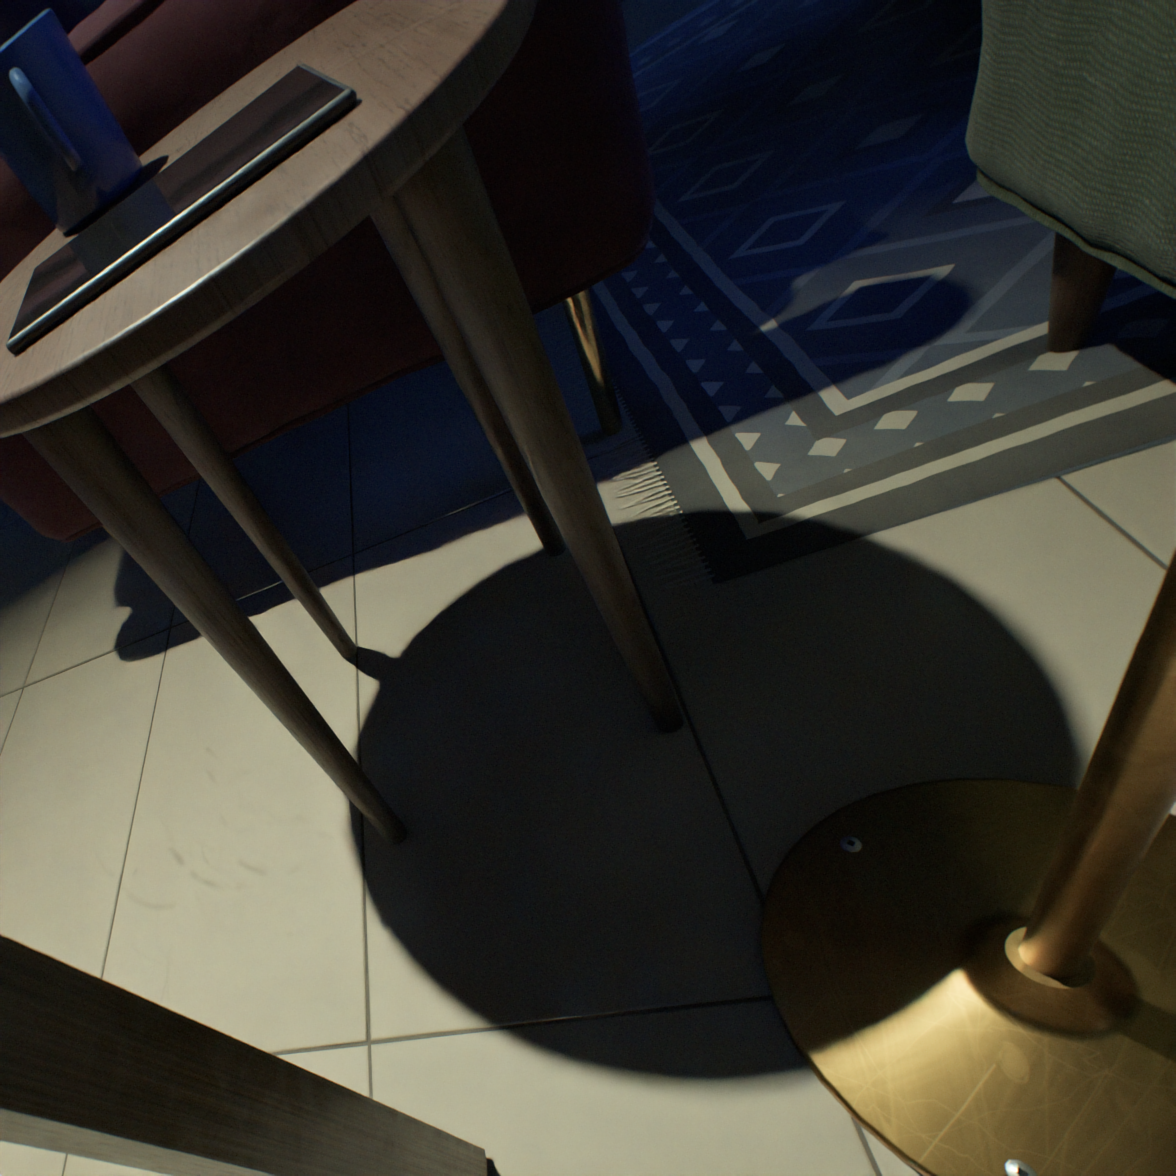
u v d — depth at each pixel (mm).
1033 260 727
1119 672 502
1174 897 416
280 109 364
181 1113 268
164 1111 262
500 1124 523
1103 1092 386
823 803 540
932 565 604
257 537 738
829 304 827
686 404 847
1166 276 461
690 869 559
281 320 737
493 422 681
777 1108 456
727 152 1123
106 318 324
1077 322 630
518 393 405
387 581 938
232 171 336
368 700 832
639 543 769
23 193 659
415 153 287
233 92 527
